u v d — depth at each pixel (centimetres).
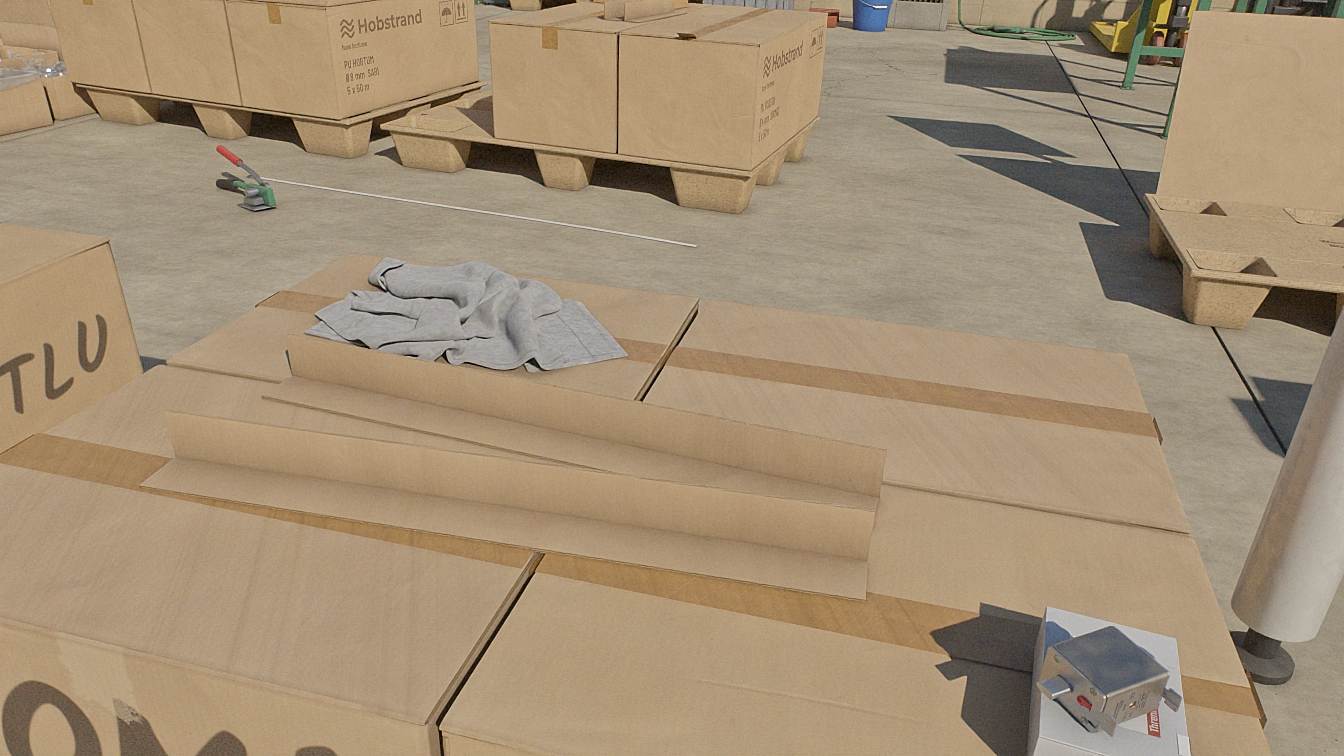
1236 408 174.3
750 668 63.7
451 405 92.8
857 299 215.6
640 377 100.9
